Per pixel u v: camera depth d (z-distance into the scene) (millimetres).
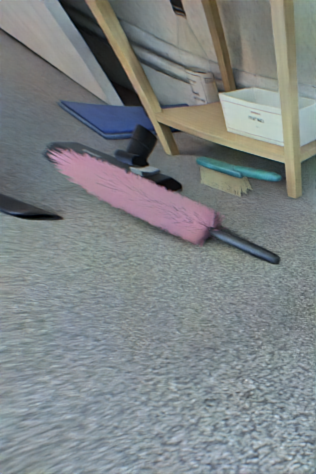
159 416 335
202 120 889
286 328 426
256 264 544
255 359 387
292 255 567
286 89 605
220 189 782
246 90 839
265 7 921
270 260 535
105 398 354
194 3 1051
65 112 1095
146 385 362
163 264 541
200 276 516
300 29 887
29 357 401
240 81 1060
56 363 392
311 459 300
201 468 297
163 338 414
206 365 381
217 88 1129
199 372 373
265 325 431
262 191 786
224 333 420
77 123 1048
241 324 432
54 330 430
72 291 486
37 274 514
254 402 343
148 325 432
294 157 687
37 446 329
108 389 362
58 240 586
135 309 456
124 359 391
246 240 557
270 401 344
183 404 343
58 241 584
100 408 347
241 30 991
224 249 580
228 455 304
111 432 328
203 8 978
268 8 917
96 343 411
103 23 814
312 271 529
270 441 312
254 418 330
